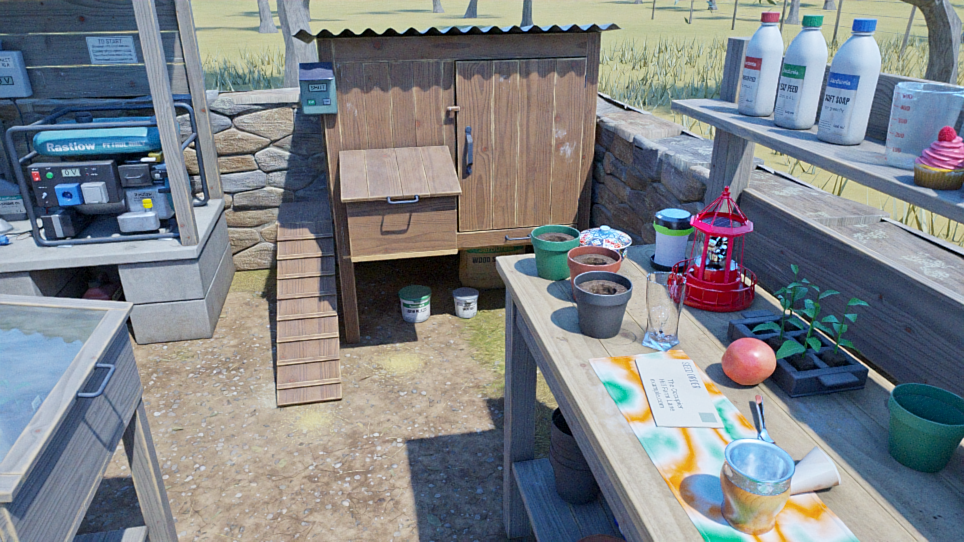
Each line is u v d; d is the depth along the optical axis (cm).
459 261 376.4
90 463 125.6
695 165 205.3
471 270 335.1
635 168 250.2
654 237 236.8
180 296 287.2
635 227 253.8
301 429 237.2
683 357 117.8
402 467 218.4
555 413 163.1
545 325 129.2
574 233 150.3
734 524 80.6
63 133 269.3
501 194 275.4
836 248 128.2
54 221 278.9
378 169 247.1
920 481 88.7
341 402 252.1
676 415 101.1
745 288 132.7
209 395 257.3
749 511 78.0
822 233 131.7
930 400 93.8
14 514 98.4
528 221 282.7
